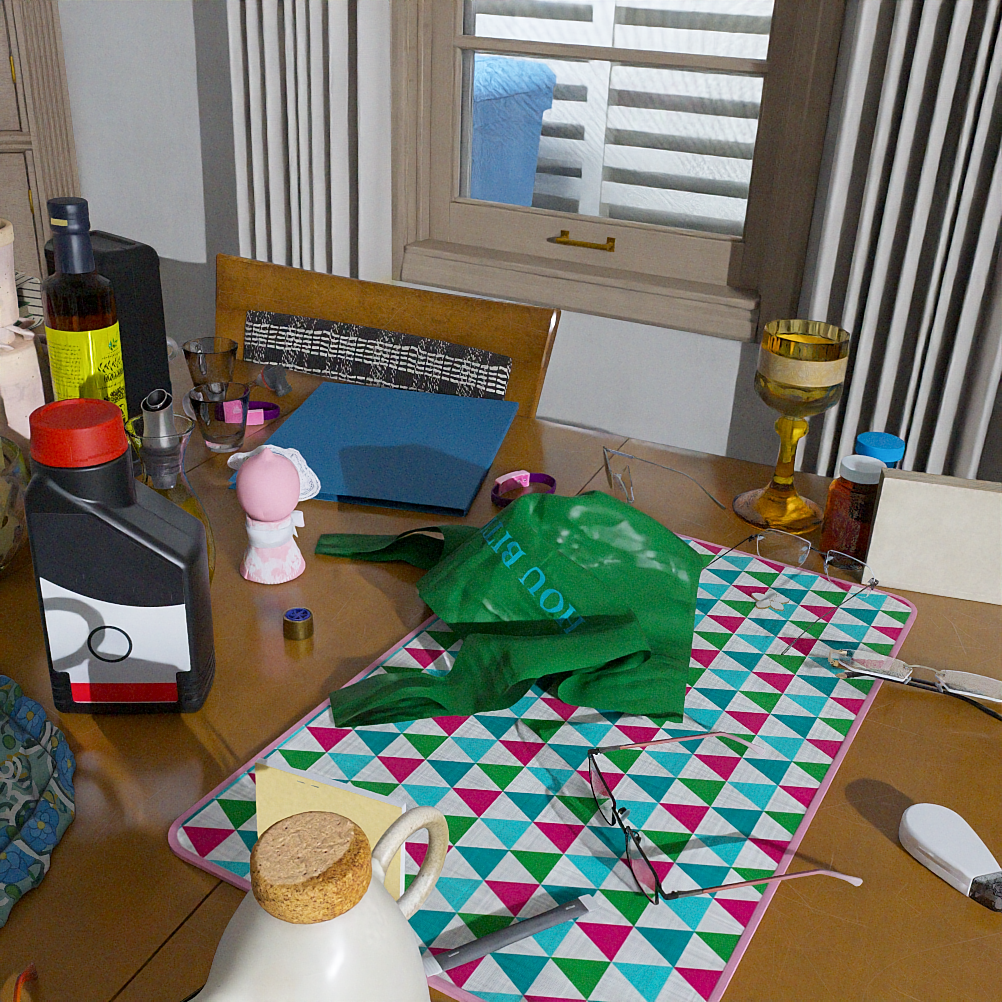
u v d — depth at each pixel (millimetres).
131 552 776
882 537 1028
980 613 1014
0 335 1055
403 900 461
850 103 1667
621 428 2183
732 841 740
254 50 2069
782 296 1940
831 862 732
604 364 2149
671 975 643
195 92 2322
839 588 1034
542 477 1209
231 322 1546
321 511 1138
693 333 2051
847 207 1766
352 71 2040
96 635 802
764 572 1057
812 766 810
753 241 2007
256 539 1000
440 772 789
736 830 749
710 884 706
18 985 590
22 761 781
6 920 661
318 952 390
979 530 1002
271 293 1529
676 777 794
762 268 1983
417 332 1471
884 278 1754
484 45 2091
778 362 1071
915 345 1839
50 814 733
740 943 665
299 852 396
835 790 794
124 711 831
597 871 711
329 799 587
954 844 726
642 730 839
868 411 1902
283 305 1528
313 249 2182
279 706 853
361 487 1170
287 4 2003
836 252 1782
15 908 673
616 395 2162
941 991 646
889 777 809
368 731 826
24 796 749
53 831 722
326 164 2109
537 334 1386
